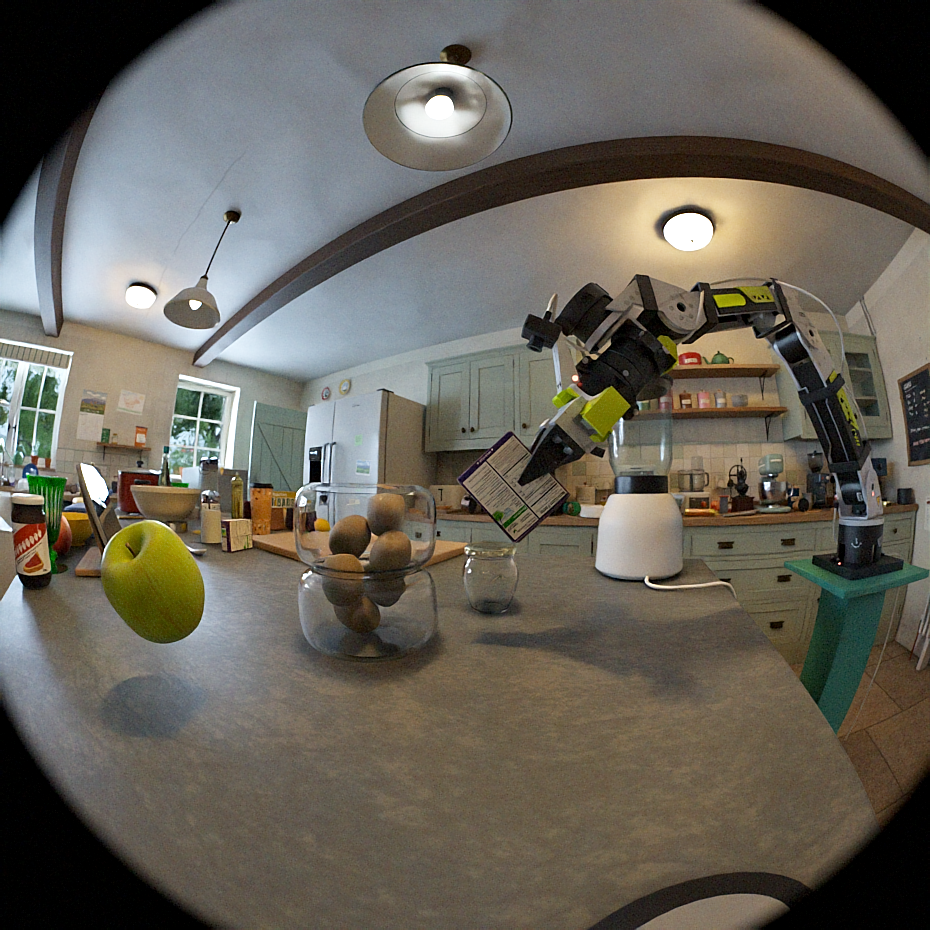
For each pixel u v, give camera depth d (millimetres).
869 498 265
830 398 286
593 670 242
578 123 768
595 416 233
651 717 163
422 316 2481
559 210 1314
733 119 494
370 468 2222
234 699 151
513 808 101
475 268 1861
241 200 970
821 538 1171
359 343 2924
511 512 317
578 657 269
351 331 2657
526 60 491
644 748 134
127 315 1471
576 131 812
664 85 473
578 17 260
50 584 137
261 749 113
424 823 89
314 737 140
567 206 1279
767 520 1321
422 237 1543
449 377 2558
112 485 1667
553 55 455
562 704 196
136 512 854
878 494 265
